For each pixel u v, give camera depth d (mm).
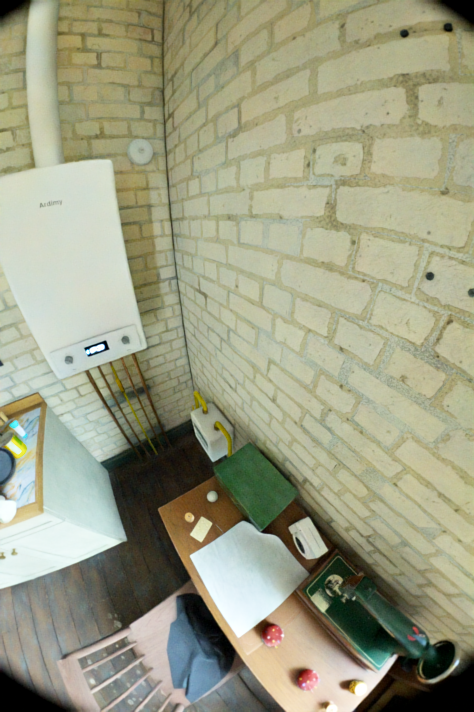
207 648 381
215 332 869
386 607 233
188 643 392
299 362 501
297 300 440
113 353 738
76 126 462
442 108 108
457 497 219
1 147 347
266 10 155
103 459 1327
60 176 384
